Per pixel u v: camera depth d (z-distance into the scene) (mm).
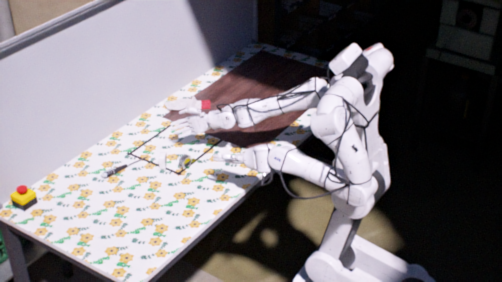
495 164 4287
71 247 2524
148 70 3216
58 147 2886
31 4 3233
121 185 2826
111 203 2731
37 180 2845
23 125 2689
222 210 2696
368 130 2522
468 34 3841
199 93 3432
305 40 5382
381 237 3743
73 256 2498
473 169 4219
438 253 3639
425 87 4165
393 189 4087
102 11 2850
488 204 3968
